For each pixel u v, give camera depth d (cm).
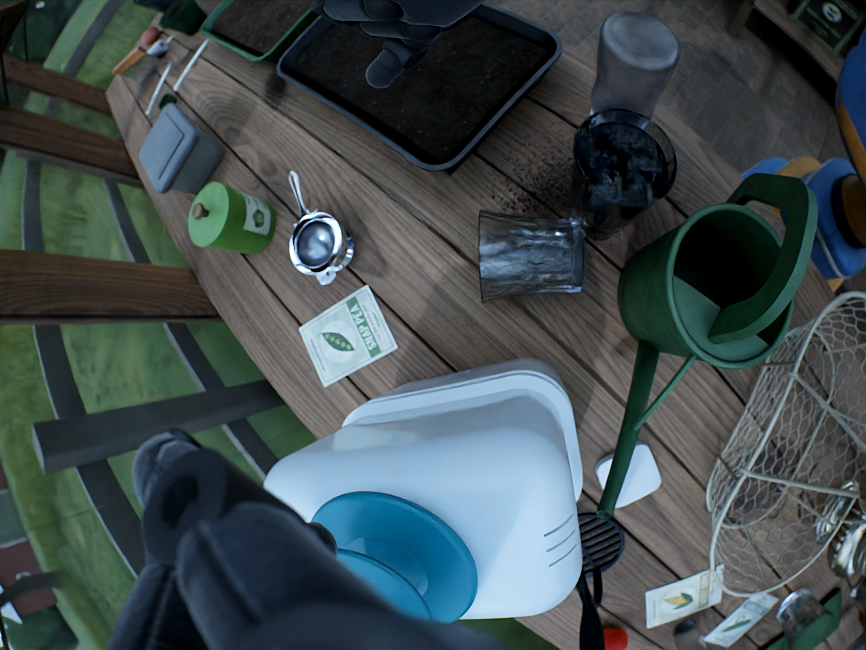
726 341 17.5
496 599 13.6
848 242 30.0
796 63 72.5
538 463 14.3
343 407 43.4
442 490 14.7
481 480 14.3
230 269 49.2
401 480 15.6
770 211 28.2
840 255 31.2
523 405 20.7
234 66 51.4
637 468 32.2
